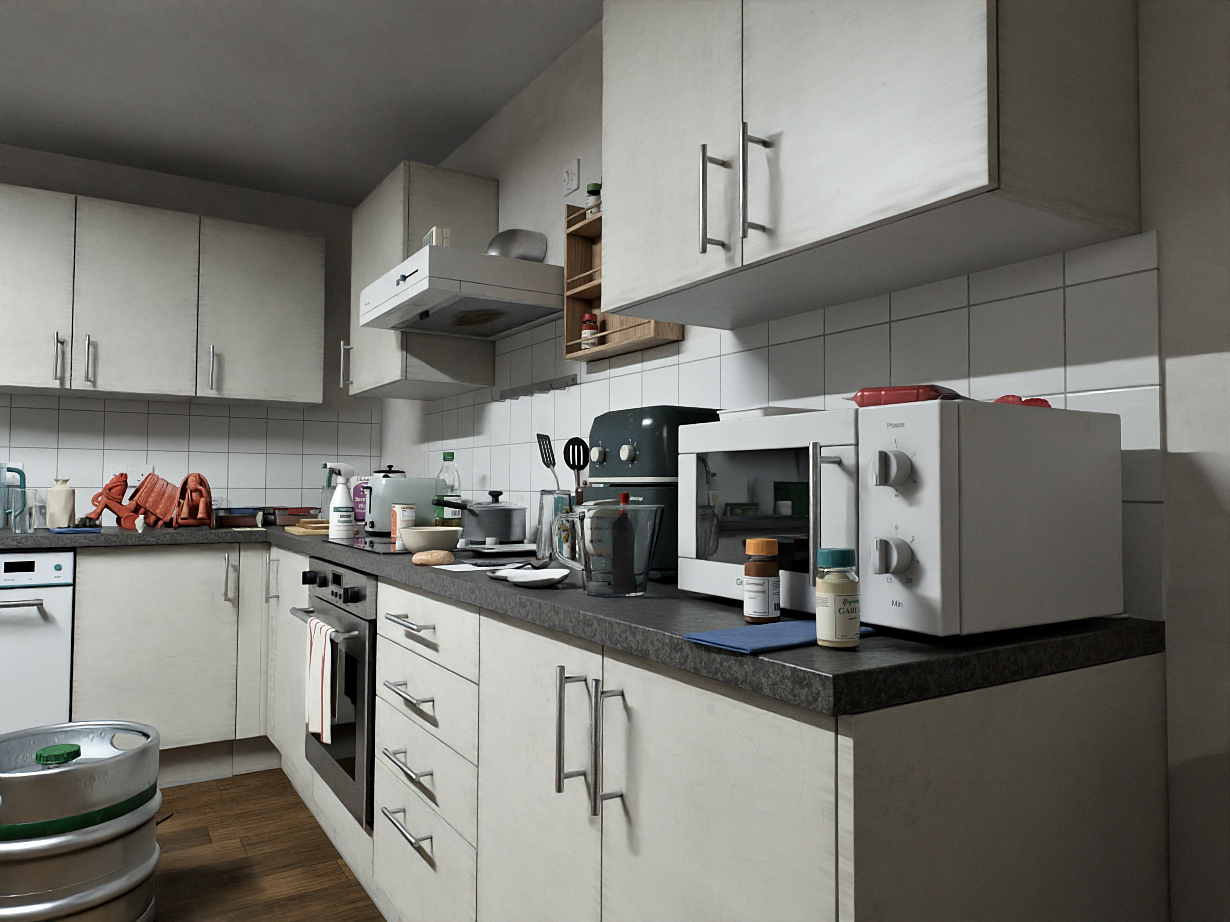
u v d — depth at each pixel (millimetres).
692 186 1376
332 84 2664
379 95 2737
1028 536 930
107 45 2435
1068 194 1006
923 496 874
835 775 772
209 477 3485
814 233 1142
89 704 2771
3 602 2600
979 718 853
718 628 983
